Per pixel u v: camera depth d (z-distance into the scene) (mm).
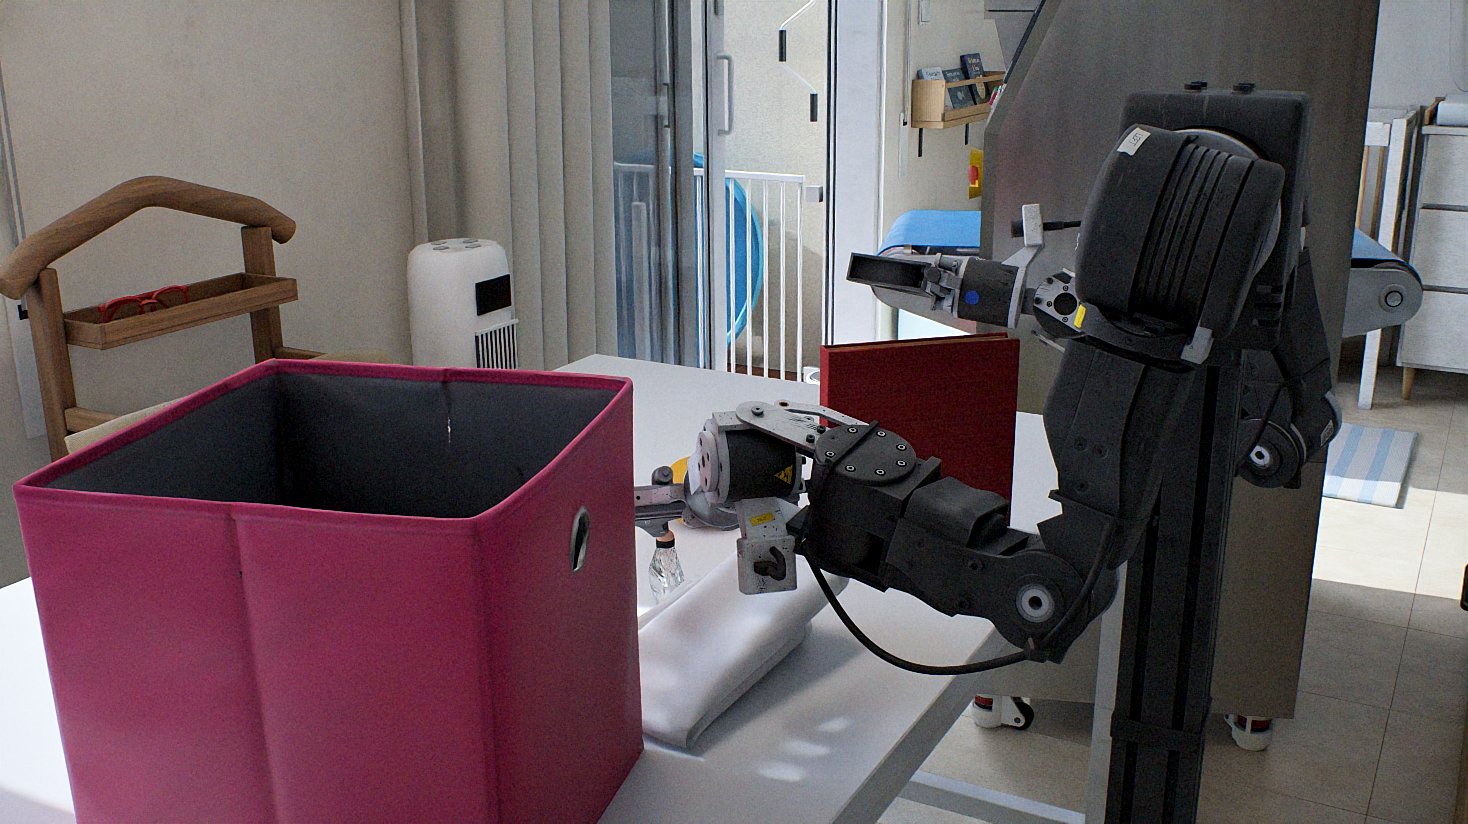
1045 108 2174
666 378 1968
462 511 977
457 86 2324
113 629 741
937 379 1302
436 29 2360
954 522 813
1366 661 2764
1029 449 1645
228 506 700
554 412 941
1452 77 4576
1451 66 4611
